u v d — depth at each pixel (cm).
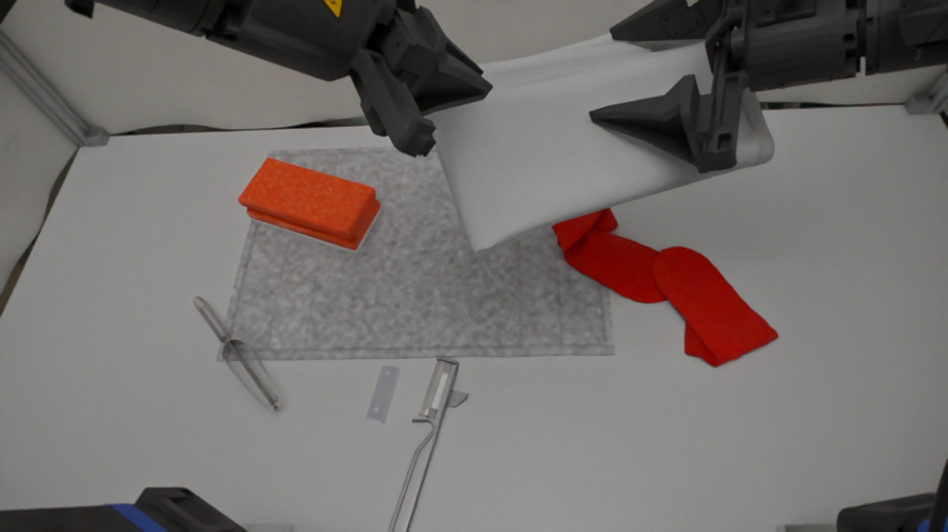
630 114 36.8
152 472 56.4
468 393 58.4
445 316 62.5
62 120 75.4
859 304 60.6
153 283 67.4
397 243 67.6
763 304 61.3
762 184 69.1
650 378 58.0
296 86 73.3
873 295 61.0
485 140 39.0
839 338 58.9
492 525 52.1
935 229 64.5
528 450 55.2
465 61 33.5
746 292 62.1
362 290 64.7
